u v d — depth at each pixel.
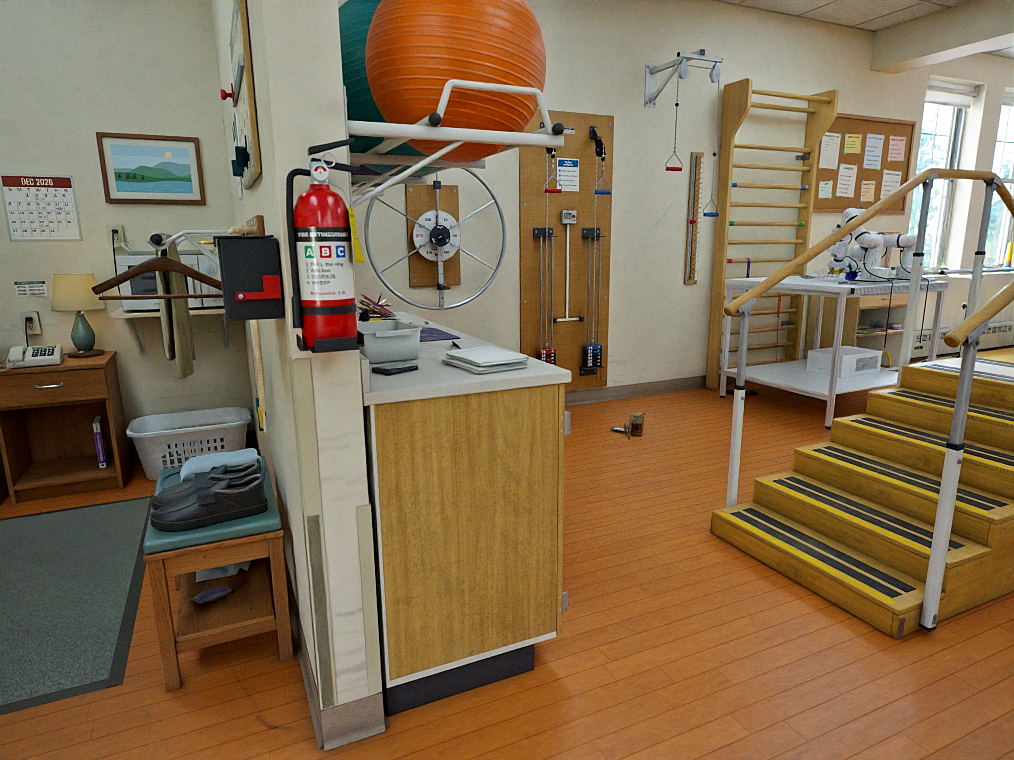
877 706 1.639
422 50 1.391
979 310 1.731
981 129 6.049
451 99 1.435
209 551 1.693
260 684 1.737
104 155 3.173
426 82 1.418
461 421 1.517
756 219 5.079
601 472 3.306
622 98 4.356
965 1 4.570
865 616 1.993
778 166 4.935
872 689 1.701
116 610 2.086
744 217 5.023
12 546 2.533
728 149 4.685
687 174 4.710
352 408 1.388
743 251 5.087
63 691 1.709
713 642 1.905
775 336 5.426
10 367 2.802
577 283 4.470
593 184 4.369
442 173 3.928
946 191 6.274
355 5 1.830
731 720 1.595
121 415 3.307
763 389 5.106
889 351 5.583
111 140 3.174
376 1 1.817
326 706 1.498
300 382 1.326
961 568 1.987
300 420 1.341
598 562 2.382
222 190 3.436
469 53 1.390
